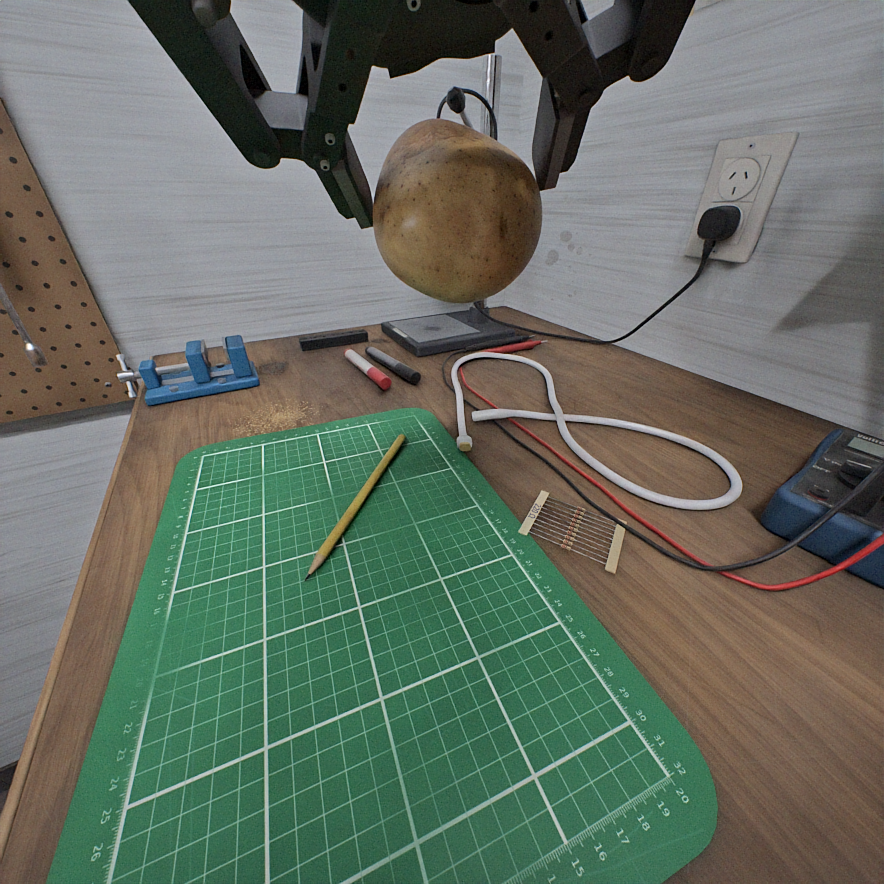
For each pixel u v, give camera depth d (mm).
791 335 415
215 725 168
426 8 95
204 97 107
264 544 255
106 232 494
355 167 151
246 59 116
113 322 541
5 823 145
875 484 225
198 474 320
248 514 279
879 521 231
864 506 232
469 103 622
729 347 471
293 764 156
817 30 344
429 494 298
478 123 642
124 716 171
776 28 367
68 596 694
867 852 138
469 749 160
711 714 175
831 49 340
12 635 680
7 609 655
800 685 185
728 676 189
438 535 262
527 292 765
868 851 138
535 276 734
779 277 412
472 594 223
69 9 402
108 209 485
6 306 438
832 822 144
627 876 130
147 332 564
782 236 401
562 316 699
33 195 437
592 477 322
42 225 451
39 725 172
